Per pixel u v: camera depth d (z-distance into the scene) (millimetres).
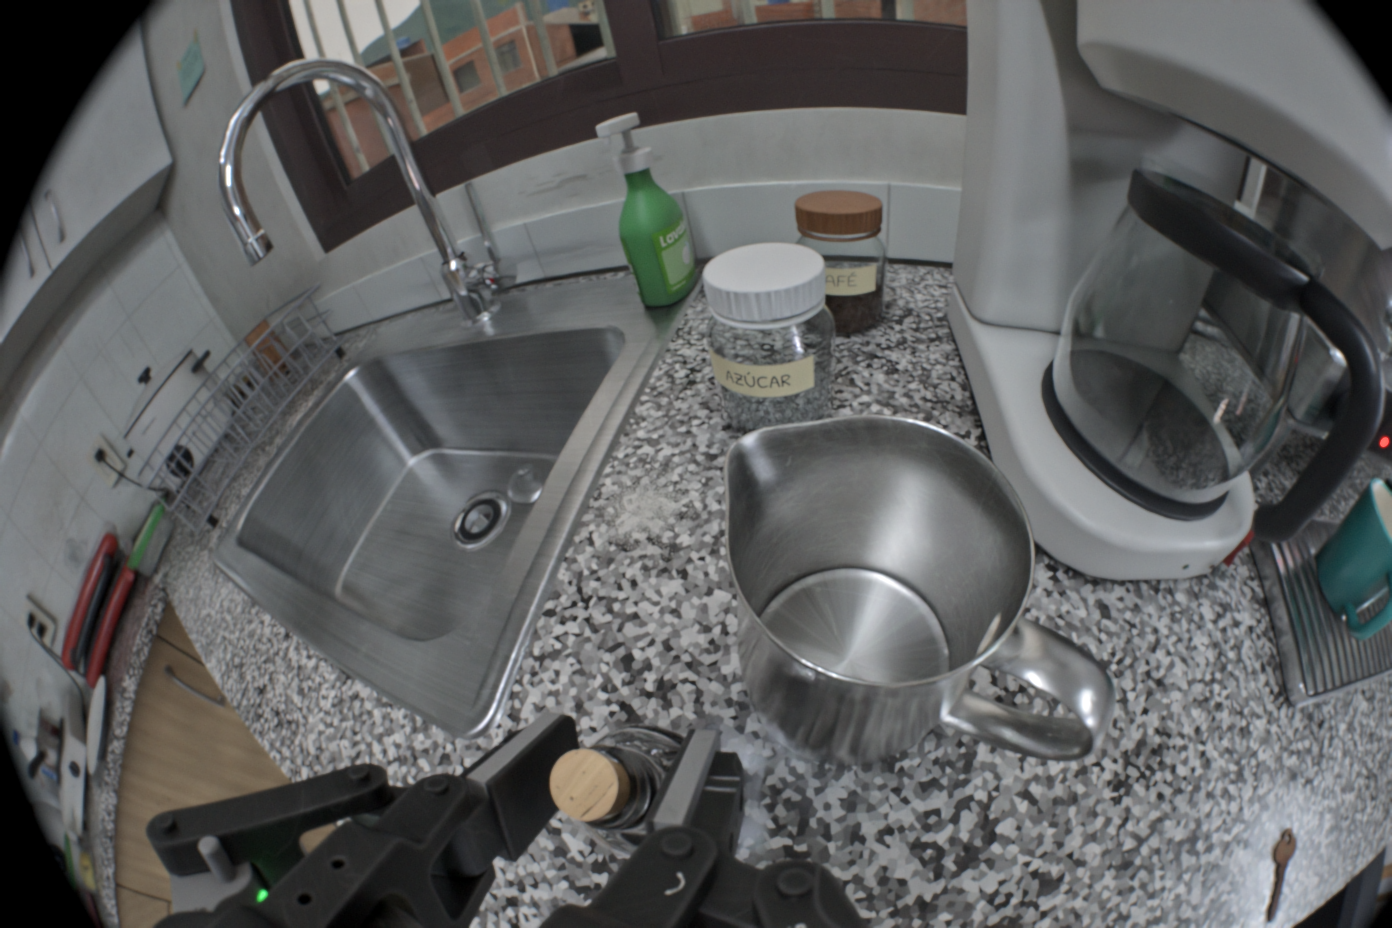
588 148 360
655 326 364
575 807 74
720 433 276
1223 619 146
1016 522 99
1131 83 66
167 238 367
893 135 304
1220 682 129
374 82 206
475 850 61
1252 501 142
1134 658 153
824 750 131
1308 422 111
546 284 481
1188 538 142
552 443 527
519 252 466
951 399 268
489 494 517
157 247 345
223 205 134
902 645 180
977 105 171
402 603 435
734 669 188
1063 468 177
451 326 463
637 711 181
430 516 513
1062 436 185
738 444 122
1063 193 166
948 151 301
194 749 318
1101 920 88
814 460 132
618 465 272
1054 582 185
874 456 132
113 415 339
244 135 120
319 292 550
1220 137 69
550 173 386
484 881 60
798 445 127
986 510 113
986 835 127
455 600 429
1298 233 86
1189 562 148
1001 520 106
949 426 254
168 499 465
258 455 412
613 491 259
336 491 467
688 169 371
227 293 553
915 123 289
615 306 401
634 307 393
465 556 464
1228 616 146
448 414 528
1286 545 139
